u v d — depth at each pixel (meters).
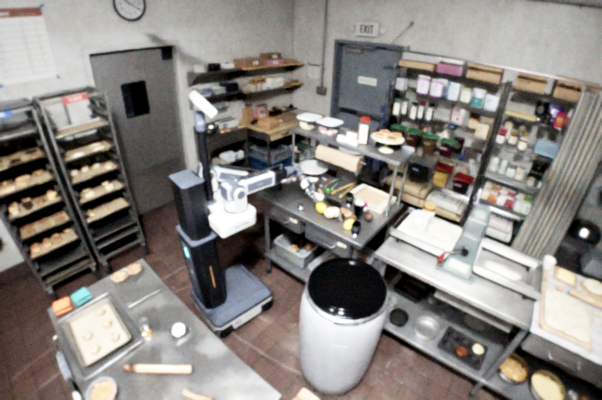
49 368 1.789
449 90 2.974
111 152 2.538
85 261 2.522
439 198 3.512
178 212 1.821
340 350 1.448
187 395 1.011
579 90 2.130
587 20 2.154
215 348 1.222
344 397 1.835
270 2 3.844
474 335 1.983
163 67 3.136
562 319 1.296
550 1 2.268
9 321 2.068
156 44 2.895
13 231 1.910
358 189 2.431
